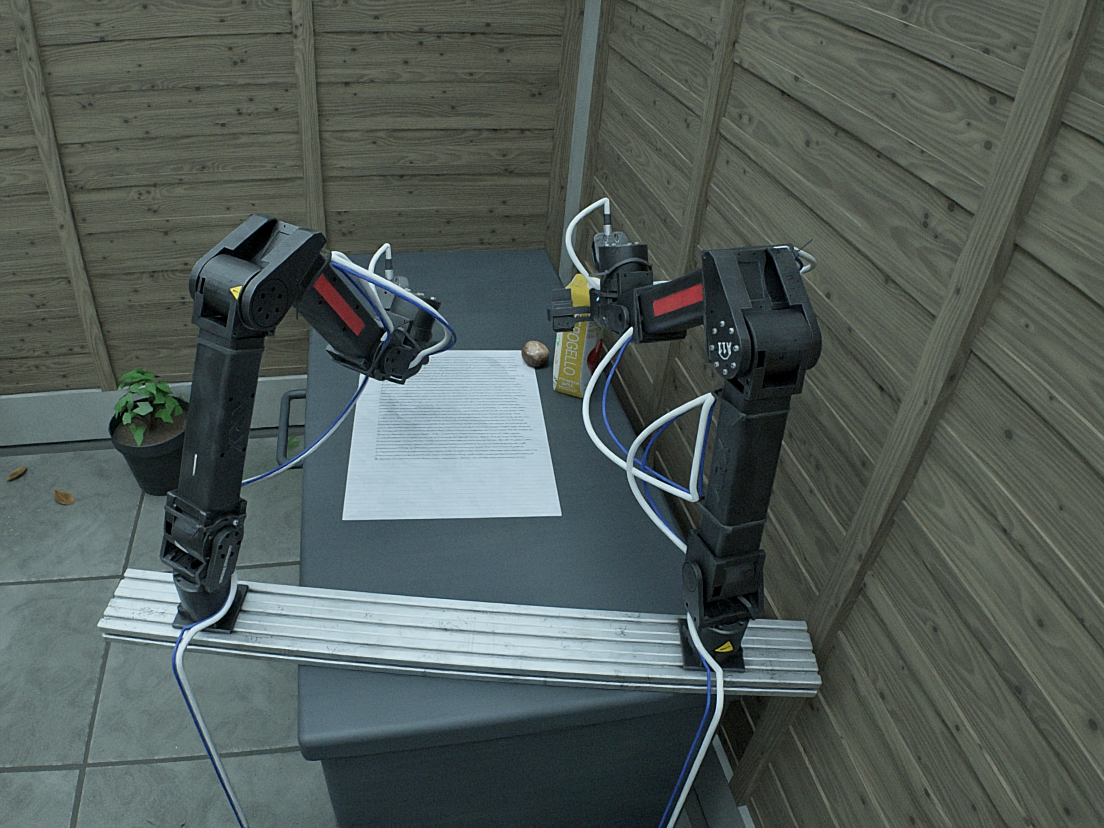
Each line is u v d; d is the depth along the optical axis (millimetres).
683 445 1356
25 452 1905
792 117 936
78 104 1486
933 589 745
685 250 1251
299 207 1740
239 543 825
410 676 864
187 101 1540
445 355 1382
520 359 1391
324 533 1025
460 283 1600
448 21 1561
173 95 1526
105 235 1669
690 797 1354
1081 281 543
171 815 1227
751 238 1060
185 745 1333
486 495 1107
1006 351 628
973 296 643
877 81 763
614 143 1607
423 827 981
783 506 1037
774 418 724
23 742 1288
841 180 850
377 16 1526
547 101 1712
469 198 1817
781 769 1070
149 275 1754
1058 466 583
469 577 987
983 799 674
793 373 707
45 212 1604
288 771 1320
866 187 806
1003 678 651
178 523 799
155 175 1616
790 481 1015
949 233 689
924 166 706
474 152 1751
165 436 1768
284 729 1383
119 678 1425
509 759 911
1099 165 517
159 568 1652
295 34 1498
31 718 1329
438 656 853
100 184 1597
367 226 1803
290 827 1239
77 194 1599
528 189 1834
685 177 1268
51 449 1937
